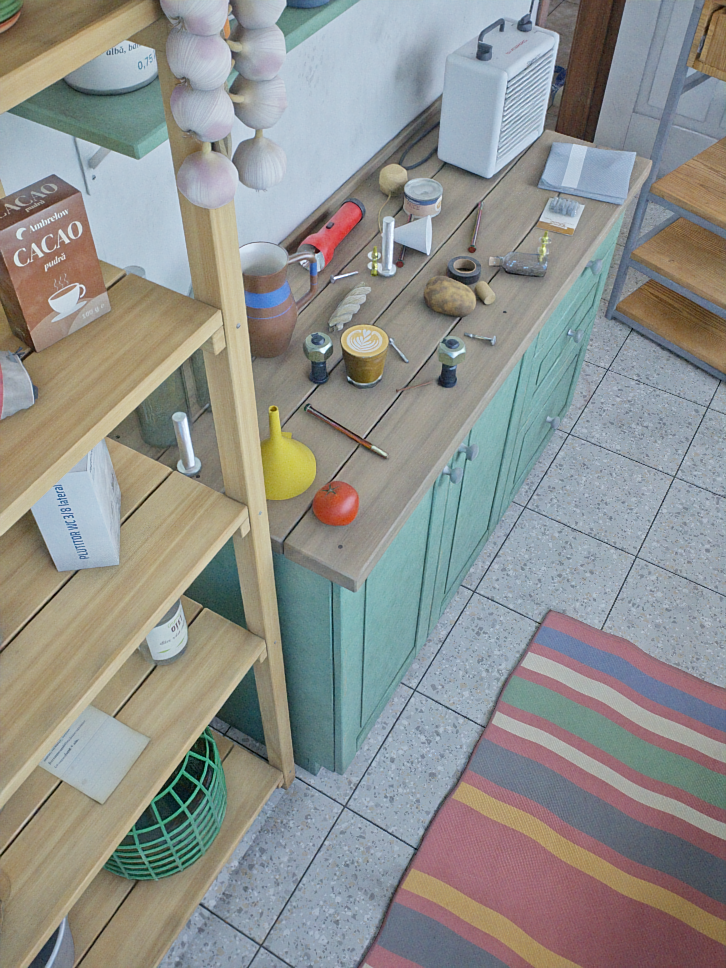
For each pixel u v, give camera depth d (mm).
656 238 2642
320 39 1491
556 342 1909
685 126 3123
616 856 1770
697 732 1934
